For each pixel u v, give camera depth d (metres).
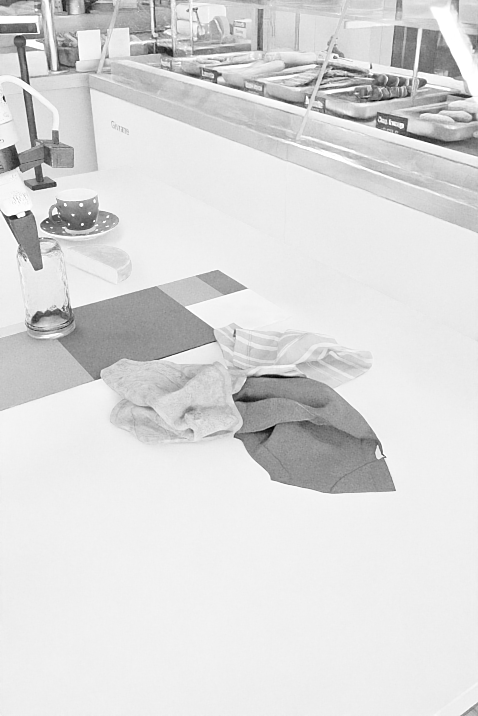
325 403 0.827
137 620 0.612
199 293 1.168
